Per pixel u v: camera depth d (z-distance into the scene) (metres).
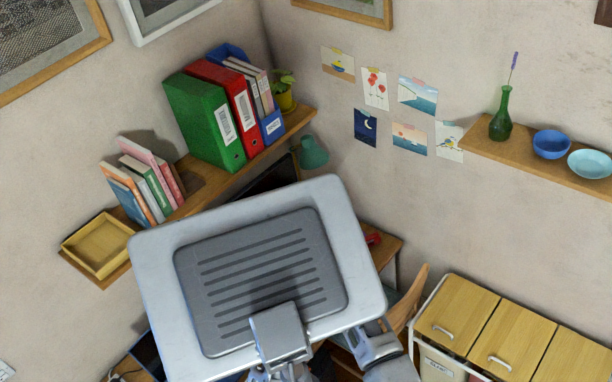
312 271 0.654
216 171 1.747
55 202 1.472
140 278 0.640
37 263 1.496
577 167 1.356
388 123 1.835
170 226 0.657
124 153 1.558
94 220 1.576
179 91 1.563
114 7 1.384
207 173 1.743
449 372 2.104
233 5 1.731
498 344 1.900
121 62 1.473
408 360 1.168
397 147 1.890
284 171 2.054
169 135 1.728
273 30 1.875
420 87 1.637
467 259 2.088
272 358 0.577
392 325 2.074
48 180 1.426
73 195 1.514
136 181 1.466
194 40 1.657
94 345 1.811
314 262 0.657
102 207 1.618
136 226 1.593
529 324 1.949
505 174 1.666
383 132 1.882
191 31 1.633
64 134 1.413
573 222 1.631
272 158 2.234
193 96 1.537
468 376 2.179
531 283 1.950
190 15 1.569
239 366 0.639
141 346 1.742
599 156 1.366
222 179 1.717
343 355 2.704
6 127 1.268
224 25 1.734
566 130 1.428
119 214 1.634
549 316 2.017
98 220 1.589
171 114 1.700
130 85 1.529
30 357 1.595
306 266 0.655
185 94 1.555
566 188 1.559
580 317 1.911
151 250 0.648
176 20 1.534
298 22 1.771
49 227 1.486
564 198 1.589
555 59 1.311
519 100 1.454
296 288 0.647
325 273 0.657
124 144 1.507
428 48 1.522
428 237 2.147
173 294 0.642
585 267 1.729
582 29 1.218
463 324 1.965
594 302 1.814
